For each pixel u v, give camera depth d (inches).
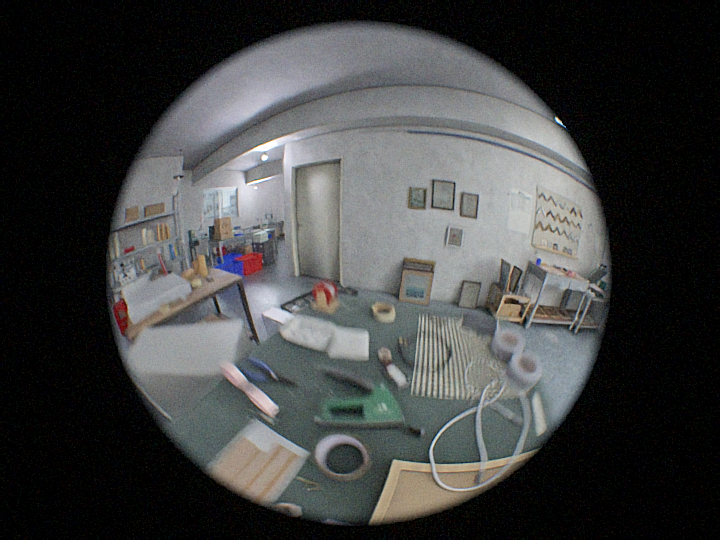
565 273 52.68
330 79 51.20
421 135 72.14
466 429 9.23
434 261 93.50
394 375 16.06
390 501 4.18
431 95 52.30
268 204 278.33
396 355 19.32
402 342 21.49
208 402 9.78
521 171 57.77
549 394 26.06
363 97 63.00
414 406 12.68
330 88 59.57
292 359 17.99
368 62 38.27
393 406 11.92
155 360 13.19
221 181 177.11
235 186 202.94
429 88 50.59
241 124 79.05
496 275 82.59
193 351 18.86
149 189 62.60
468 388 13.41
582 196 38.59
